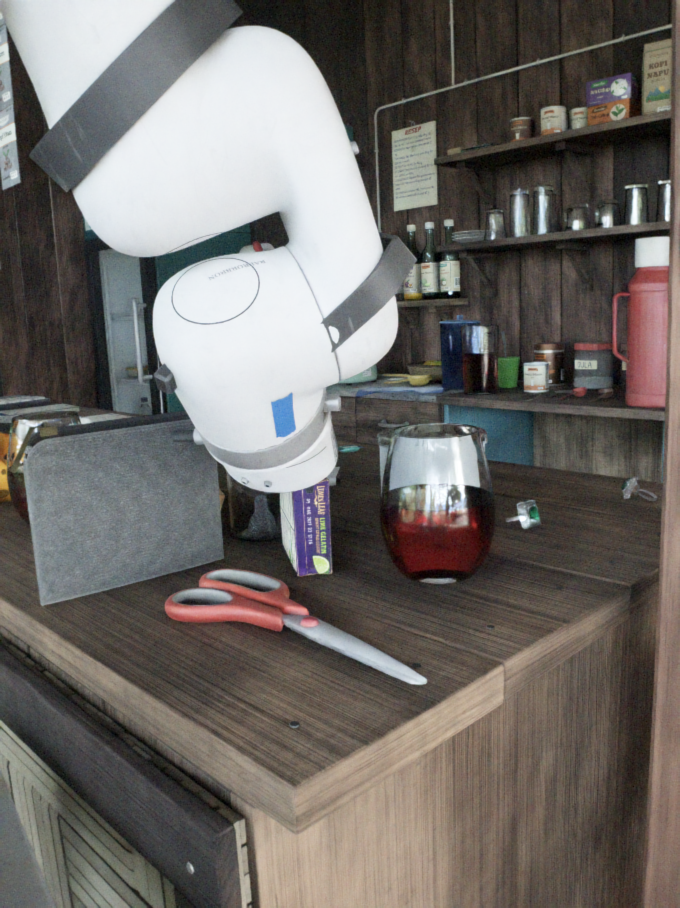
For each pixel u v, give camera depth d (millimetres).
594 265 2361
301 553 555
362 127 2952
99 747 397
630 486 724
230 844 328
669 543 442
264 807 328
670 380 427
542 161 2429
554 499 745
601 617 486
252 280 359
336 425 2606
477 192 2625
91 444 527
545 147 2265
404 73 2765
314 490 547
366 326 372
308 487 501
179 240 346
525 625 458
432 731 371
